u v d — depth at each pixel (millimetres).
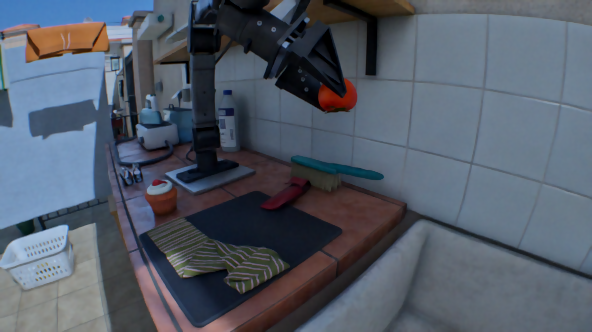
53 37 911
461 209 472
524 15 290
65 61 1240
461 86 414
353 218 503
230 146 947
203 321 256
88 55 1356
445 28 399
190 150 680
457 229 494
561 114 289
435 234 492
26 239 1127
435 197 511
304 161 669
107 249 1554
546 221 340
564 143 295
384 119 558
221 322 260
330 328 284
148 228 439
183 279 319
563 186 308
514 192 382
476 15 348
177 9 1335
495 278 400
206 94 587
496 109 376
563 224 315
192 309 271
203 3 373
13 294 878
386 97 539
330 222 489
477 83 389
